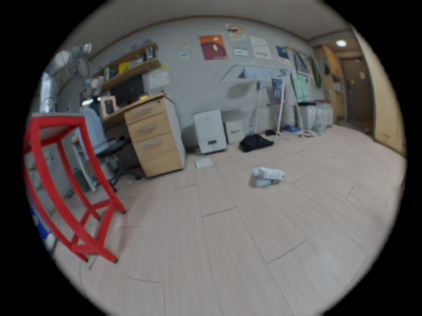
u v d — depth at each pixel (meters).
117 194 0.813
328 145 0.864
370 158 0.369
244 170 0.842
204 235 0.410
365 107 0.895
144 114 0.790
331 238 0.199
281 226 0.361
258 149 1.169
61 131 0.229
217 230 0.425
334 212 0.286
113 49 0.719
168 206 0.617
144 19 0.516
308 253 0.206
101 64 0.760
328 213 0.302
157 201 0.674
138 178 1.008
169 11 0.539
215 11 0.715
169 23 0.789
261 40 1.130
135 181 1.017
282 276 0.175
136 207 0.629
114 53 0.767
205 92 1.368
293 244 0.268
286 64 1.352
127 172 1.030
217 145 1.261
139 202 0.680
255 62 1.296
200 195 0.673
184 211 0.564
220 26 0.960
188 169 1.054
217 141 1.243
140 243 0.368
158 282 0.201
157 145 0.905
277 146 1.140
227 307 0.118
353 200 0.258
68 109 0.763
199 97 1.379
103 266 0.177
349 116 1.604
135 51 0.795
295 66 1.380
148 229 0.455
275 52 1.244
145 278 0.205
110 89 0.925
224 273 0.243
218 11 0.718
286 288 0.128
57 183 0.629
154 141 0.888
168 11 0.533
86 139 0.360
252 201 0.541
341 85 1.339
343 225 0.205
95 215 0.450
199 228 0.449
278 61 1.320
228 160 1.066
